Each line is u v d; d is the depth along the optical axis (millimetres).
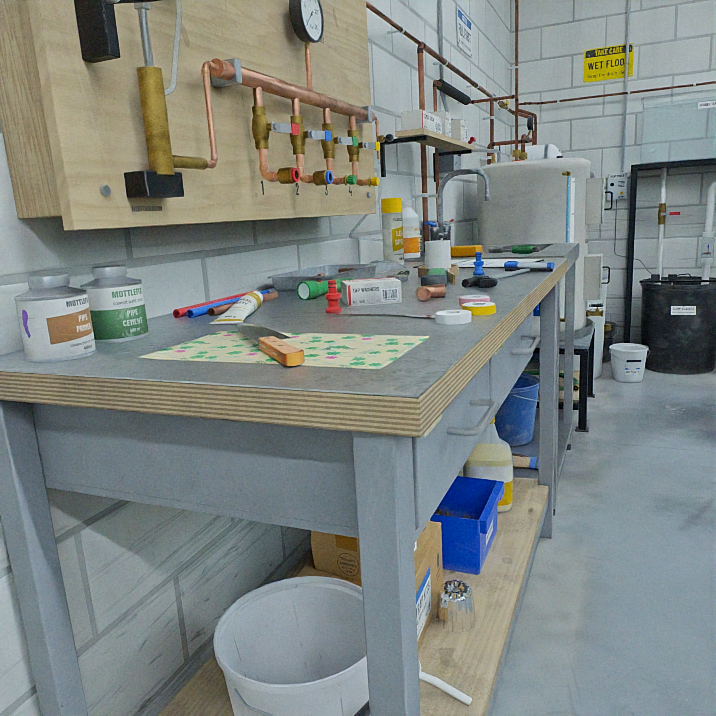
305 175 1250
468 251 2106
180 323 1037
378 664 648
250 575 1462
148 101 850
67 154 779
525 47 4175
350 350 748
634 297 4273
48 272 921
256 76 1073
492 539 1662
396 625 628
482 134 3530
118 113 853
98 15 768
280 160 1251
